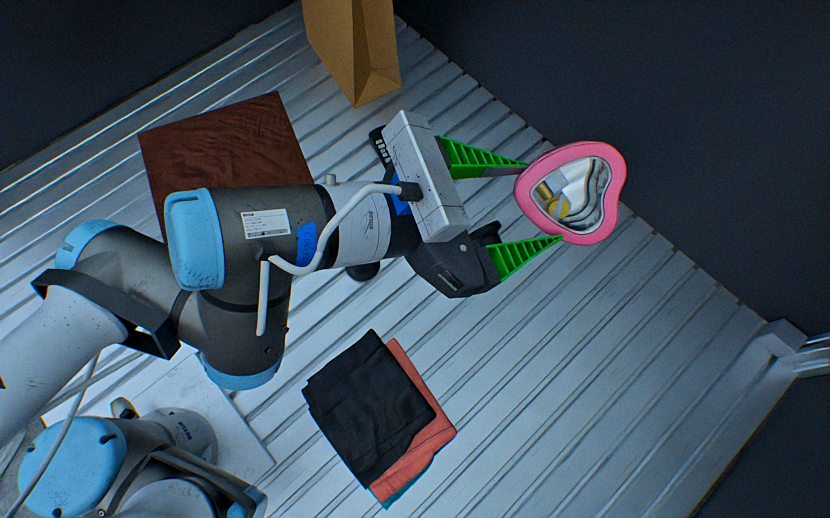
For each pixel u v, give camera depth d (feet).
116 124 2.710
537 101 2.550
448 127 2.716
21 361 0.934
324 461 2.039
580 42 2.090
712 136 1.891
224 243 0.859
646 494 2.005
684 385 2.179
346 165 2.610
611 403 2.183
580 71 2.194
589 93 2.236
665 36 1.777
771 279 2.115
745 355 2.235
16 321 2.257
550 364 2.208
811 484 1.611
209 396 2.092
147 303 1.074
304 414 2.111
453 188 0.989
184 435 1.840
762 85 1.624
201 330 1.055
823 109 1.529
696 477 2.032
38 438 1.395
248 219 0.885
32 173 2.573
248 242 0.884
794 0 1.405
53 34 2.266
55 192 2.525
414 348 2.269
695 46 1.715
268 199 0.927
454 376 2.182
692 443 2.084
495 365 2.204
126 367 2.181
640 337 2.262
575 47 2.128
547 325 2.279
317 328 2.300
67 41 2.330
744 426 2.114
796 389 2.146
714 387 2.178
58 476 1.357
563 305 2.318
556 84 2.363
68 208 2.489
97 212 2.482
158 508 1.189
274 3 3.001
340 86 2.803
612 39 1.958
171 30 2.659
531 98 2.572
